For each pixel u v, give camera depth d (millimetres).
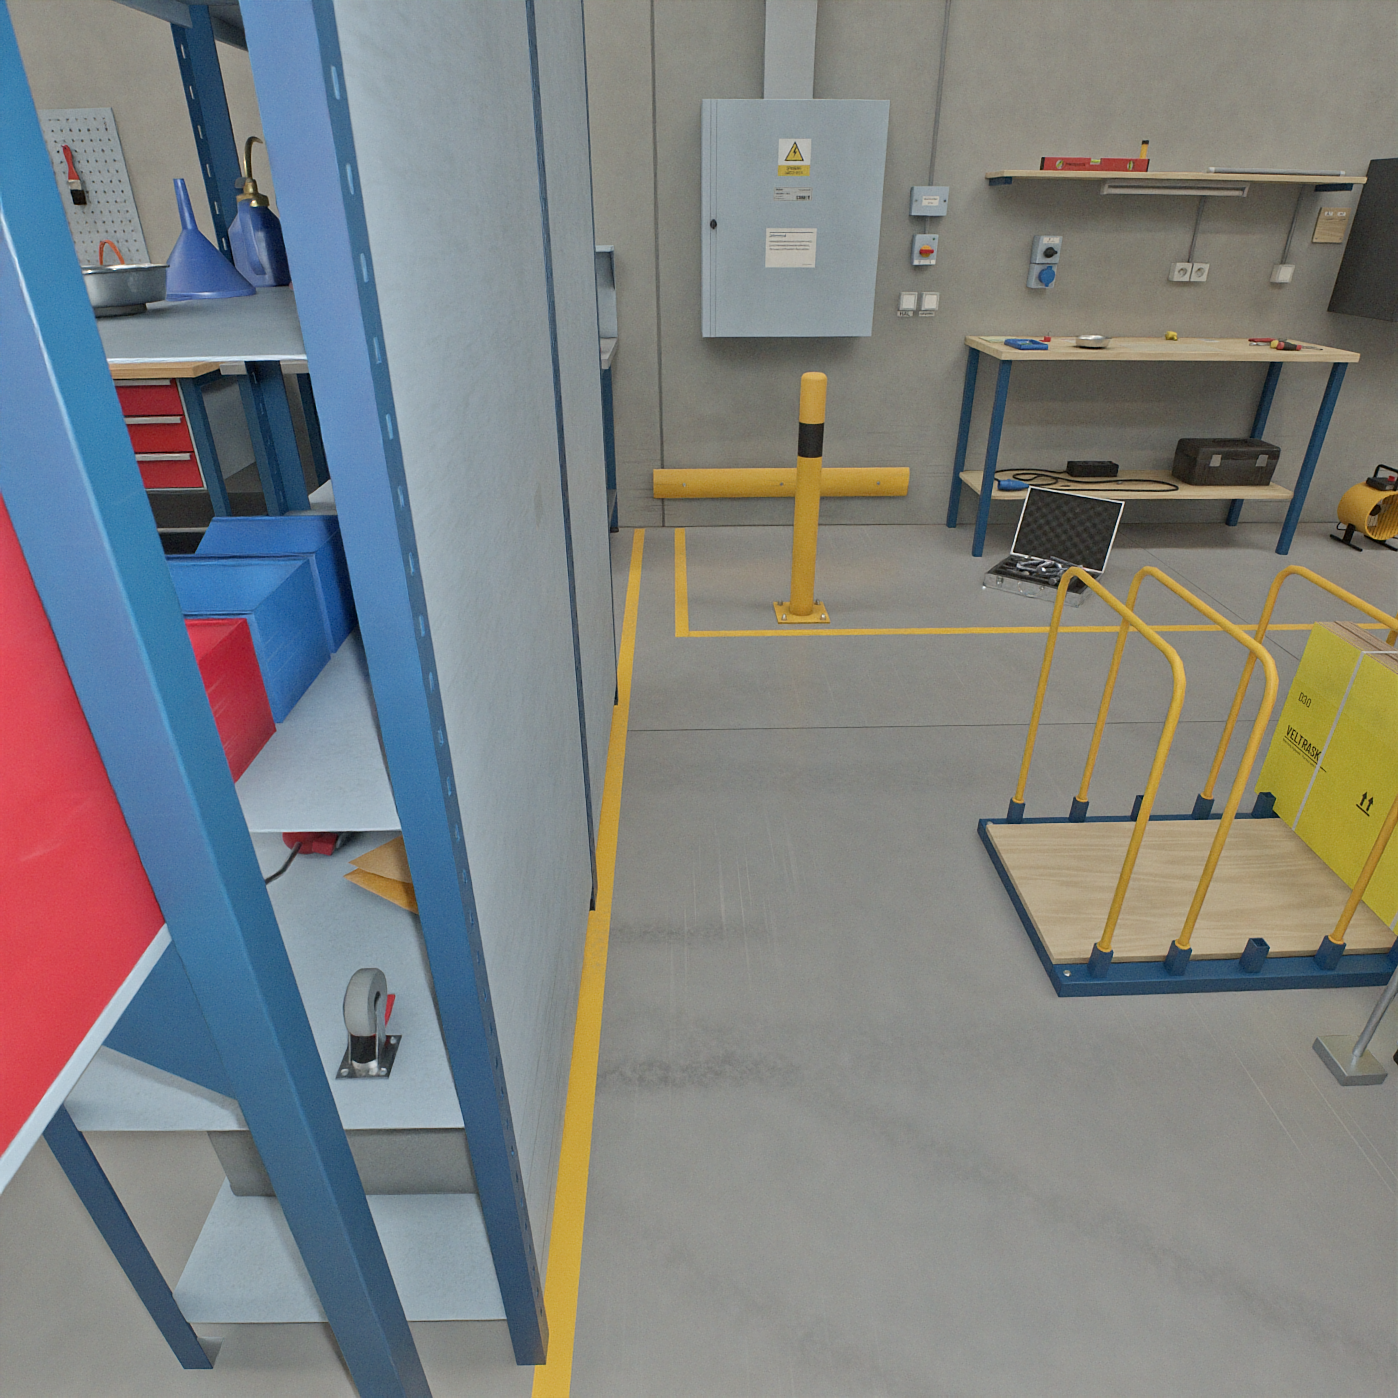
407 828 743
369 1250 835
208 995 631
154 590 510
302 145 505
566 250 1631
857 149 3485
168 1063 669
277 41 481
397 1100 965
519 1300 1105
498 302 993
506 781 1005
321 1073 735
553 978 1341
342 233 528
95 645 496
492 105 967
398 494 622
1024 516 3868
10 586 461
